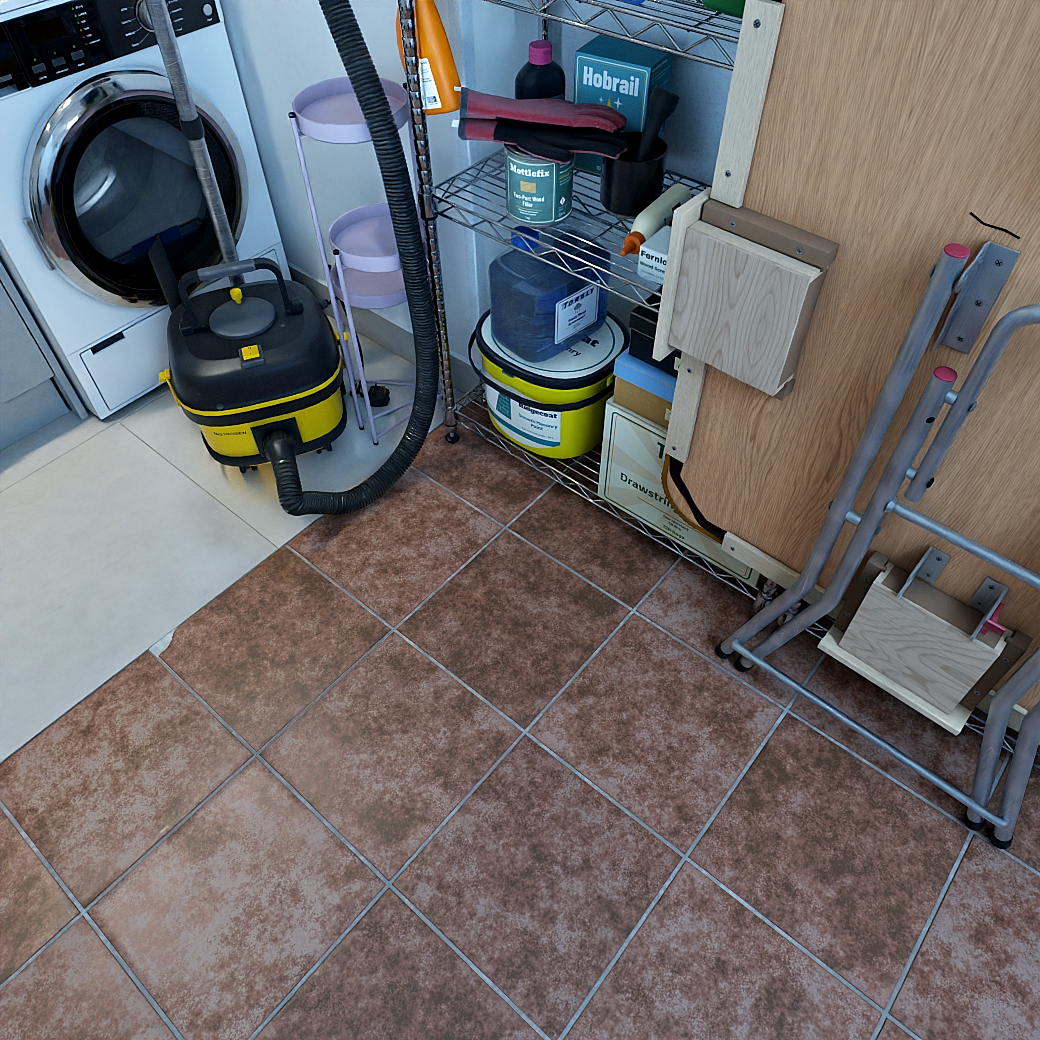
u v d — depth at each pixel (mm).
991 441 926
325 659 1487
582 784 1328
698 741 1373
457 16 1308
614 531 1673
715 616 1535
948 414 888
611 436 1462
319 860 1256
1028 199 760
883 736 1374
